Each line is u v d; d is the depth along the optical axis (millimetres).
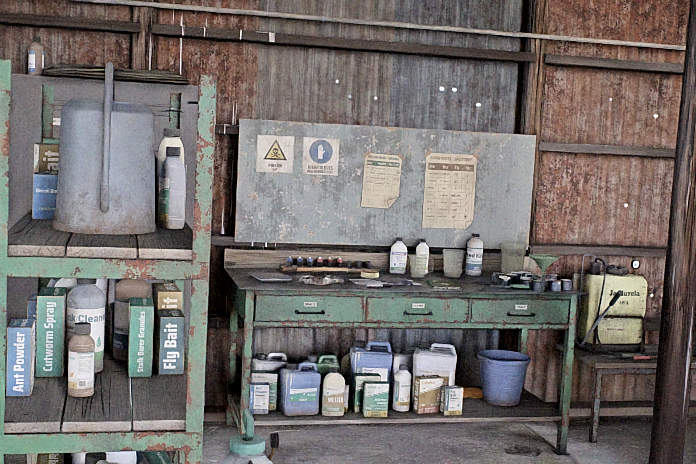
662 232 6042
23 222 2303
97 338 2317
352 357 5124
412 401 5195
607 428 5647
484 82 5682
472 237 5474
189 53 5280
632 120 5899
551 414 5137
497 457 5015
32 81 4538
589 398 6049
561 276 5904
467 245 5482
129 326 2311
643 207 5990
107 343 2652
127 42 5197
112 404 2075
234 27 5323
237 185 5242
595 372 5326
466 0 5604
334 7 5441
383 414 4922
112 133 2129
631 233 5986
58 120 4581
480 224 5577
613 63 5673
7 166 1854
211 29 5140
